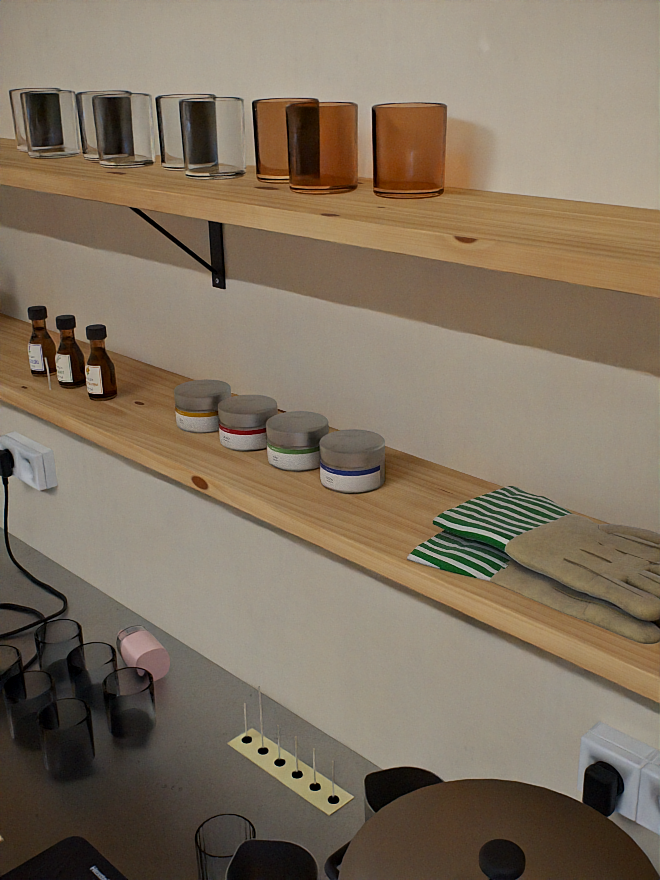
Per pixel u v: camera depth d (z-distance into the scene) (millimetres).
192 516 1534
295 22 1111
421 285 1083
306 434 1105
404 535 975
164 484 1566
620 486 972
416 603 1226
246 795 1315
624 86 861
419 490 1069
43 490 1877
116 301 1523
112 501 1700
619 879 721
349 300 1168
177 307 1415
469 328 1052
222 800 1308
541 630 824
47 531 1912
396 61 1027
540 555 891
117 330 1543
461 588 880
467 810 787
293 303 1238
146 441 1215
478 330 1045
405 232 813
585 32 873
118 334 1544
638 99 855
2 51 1564
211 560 1529
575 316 957
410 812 788
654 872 729
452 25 967
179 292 1402
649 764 1004
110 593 1796
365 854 749
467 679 1198
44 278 1661
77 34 1410
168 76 1292
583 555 879
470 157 994
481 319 1038
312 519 1011
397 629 1264
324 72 1100
